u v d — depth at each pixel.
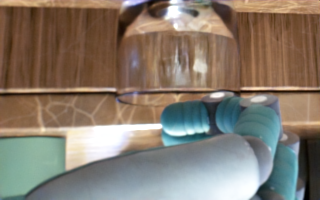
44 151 0.582
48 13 0.579
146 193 0.177
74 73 0.571
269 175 0.222
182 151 0.190
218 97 0.252
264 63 0.615
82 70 0.573
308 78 0.621
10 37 0.566
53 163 0.587
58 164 0.592
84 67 0.574
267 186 0.216
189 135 0.265
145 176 0.180
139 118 0.575
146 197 0.177
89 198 0.171
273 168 0.228
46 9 0.580
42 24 0.575
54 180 0.175
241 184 0.193
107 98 0.573
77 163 0.958
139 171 0.180
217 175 0.189
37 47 0.569
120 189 0.175
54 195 0.170
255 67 0.611
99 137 0.629
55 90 0.564
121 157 0.184
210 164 0.189
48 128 0.556
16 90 0.557
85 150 0.758
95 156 0.852
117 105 0.573
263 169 0.200
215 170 0.189
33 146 0.578
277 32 0.626
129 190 0.176
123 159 0.183
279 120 0.239
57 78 0.566
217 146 0.195
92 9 0.589
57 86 0.565
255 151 0.200
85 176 0.176
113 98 0.574
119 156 0.185
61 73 0.568
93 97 0.570
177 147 0.192
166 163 0.185
